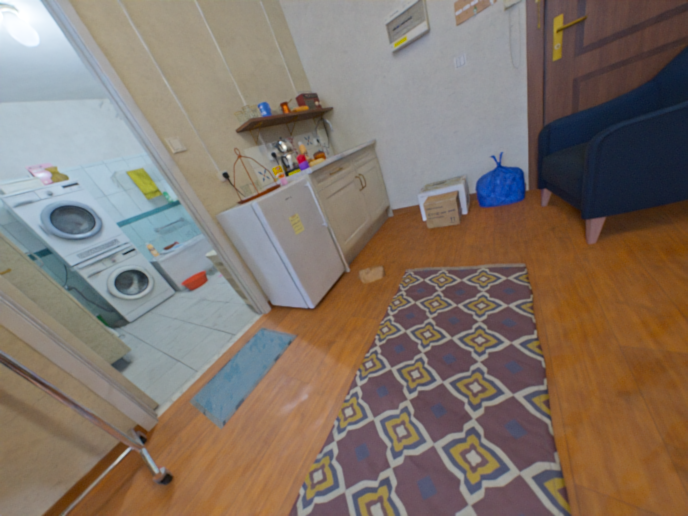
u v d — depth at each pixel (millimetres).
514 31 1618
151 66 1354
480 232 1758
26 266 1607
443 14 1733
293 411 1036
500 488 609
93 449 1096
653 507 507
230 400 1221
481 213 2024
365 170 2322
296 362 1292
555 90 1678
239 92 1795
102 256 2803
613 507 525
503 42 1669
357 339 1271
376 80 2167
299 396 1092
